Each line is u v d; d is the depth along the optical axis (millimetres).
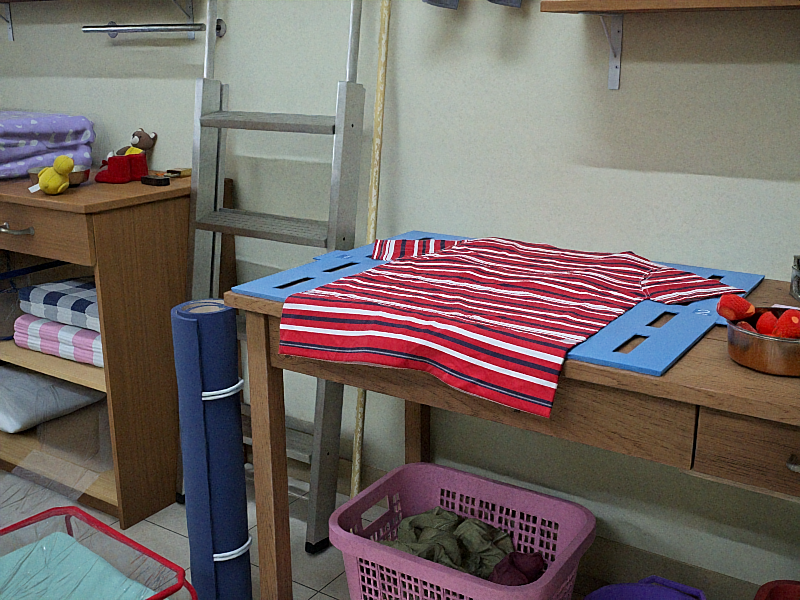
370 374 1456
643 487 1861
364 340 1346
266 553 1686
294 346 1445
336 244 1947
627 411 1217
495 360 1252
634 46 1664
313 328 1427
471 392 1250
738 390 1101
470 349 1264
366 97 2022
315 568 2011
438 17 1875
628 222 1748
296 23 2083
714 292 1481
